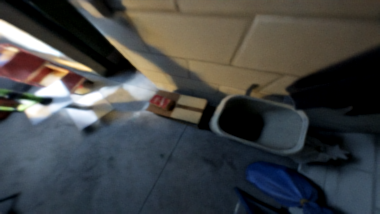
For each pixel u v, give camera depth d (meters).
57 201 1.201
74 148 1.408
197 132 1.241
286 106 0.539
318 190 0.775
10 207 1.257
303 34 0.271
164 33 0.417
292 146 0.483
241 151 1.103
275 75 0.447
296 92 0.366
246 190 0.984
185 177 1.096
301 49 0.309
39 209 1.199
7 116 1.818
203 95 1.012
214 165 1.095
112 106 1.561
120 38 0.543
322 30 0.251
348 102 0.248
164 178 1.121
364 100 0.227
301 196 0.615
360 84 0.230
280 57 0.356
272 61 0.382
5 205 1.274
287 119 0.589
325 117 0.663
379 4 0.190
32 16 0.917
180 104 0.928
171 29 0.388
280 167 0.870
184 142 1.222
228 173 1.052
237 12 0.272
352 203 0.612
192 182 1.071
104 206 1.112
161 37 0.443
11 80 1.767
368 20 0.214
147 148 1.262
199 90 0.916
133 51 0.630
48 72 1.759
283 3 0.228
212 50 0.423
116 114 1.500
